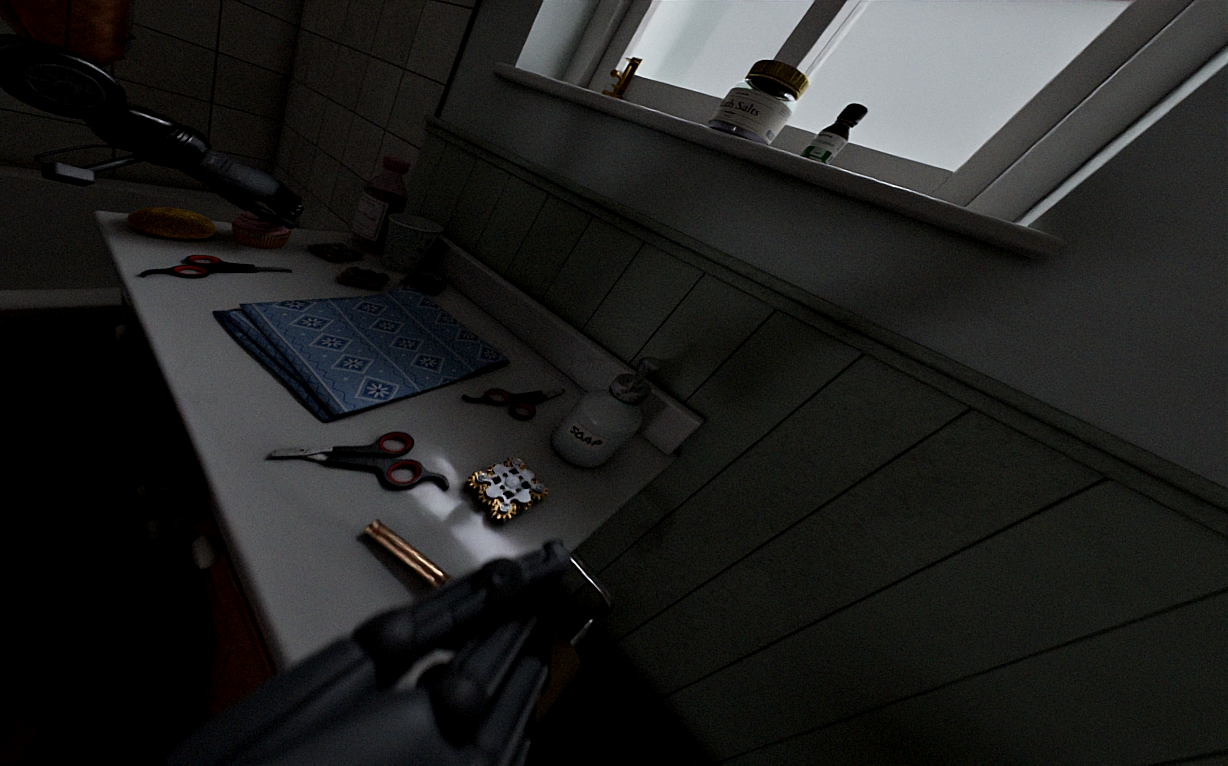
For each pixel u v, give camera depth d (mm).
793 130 533
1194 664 280
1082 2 394
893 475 370
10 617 397
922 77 467
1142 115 336
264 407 324
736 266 419
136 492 444
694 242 443
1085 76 387
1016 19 420
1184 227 274
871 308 379
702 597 493
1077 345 307
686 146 467
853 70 503
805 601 424
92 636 603
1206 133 265
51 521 703
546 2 569
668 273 479
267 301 449
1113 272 293
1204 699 279
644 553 536
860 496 386
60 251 936
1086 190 297
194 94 949
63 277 966
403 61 750
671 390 491
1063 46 404
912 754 381
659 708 545
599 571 585
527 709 103
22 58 305
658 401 470
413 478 312
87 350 645
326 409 341
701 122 565
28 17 299
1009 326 327
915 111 473
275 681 83
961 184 444
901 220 360
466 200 678
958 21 445
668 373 491
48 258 931
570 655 340
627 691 575
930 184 459
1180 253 276
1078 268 303
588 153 545
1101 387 302
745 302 431
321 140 969
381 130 814
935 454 351
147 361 477
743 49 540
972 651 348
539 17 578
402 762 74
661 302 488
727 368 448
